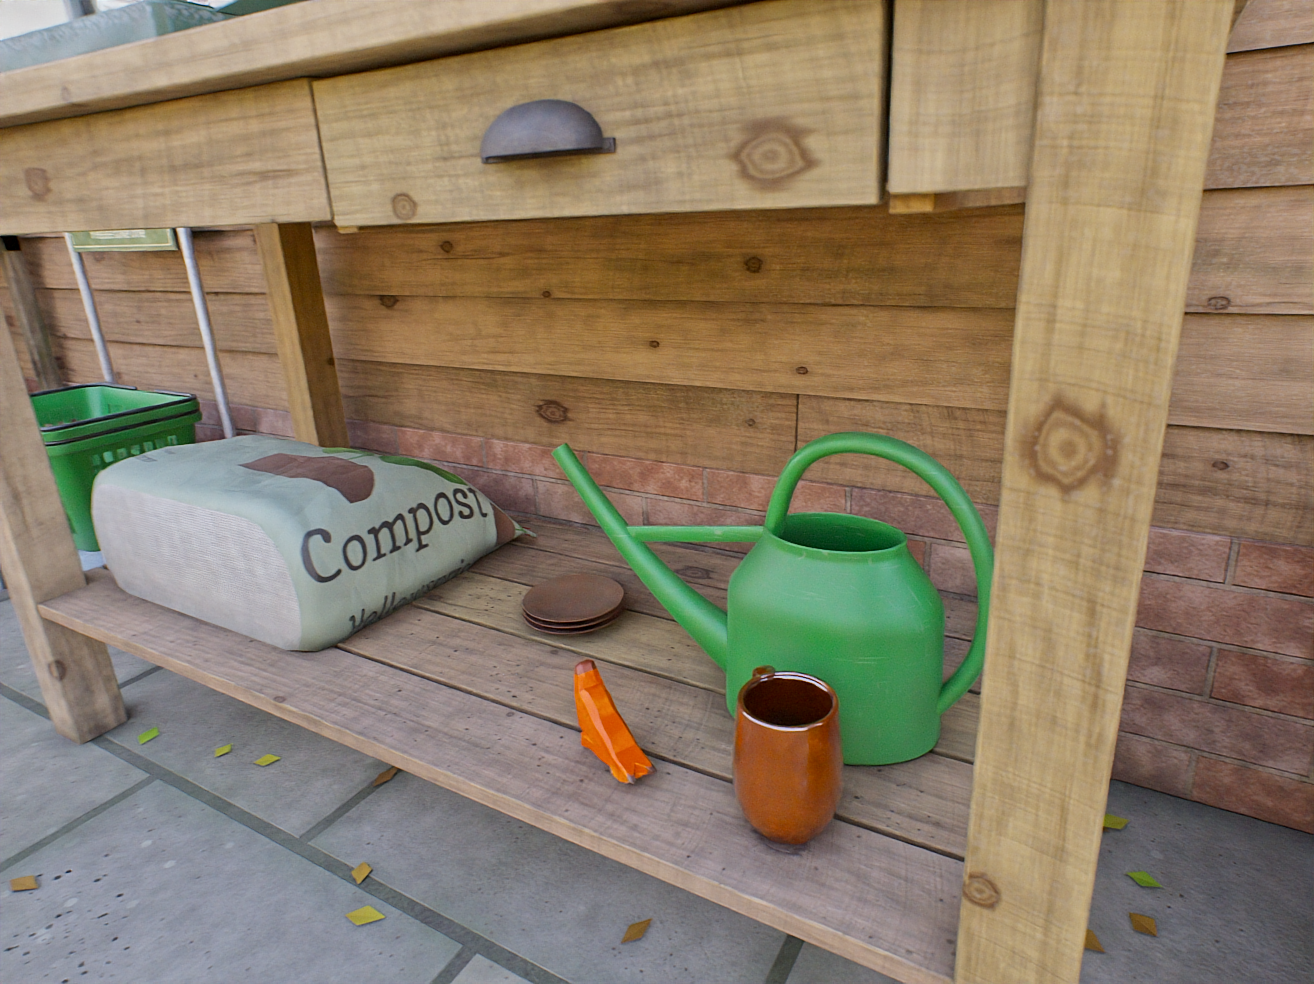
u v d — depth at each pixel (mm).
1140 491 383
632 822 681
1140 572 396
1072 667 425
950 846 640
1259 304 821
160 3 788
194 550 1023
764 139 437
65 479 1486
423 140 556
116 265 1876
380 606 1029
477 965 824
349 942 857
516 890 913
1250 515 882
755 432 1164
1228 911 847
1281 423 842
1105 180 353
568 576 1075
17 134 816
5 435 1082
